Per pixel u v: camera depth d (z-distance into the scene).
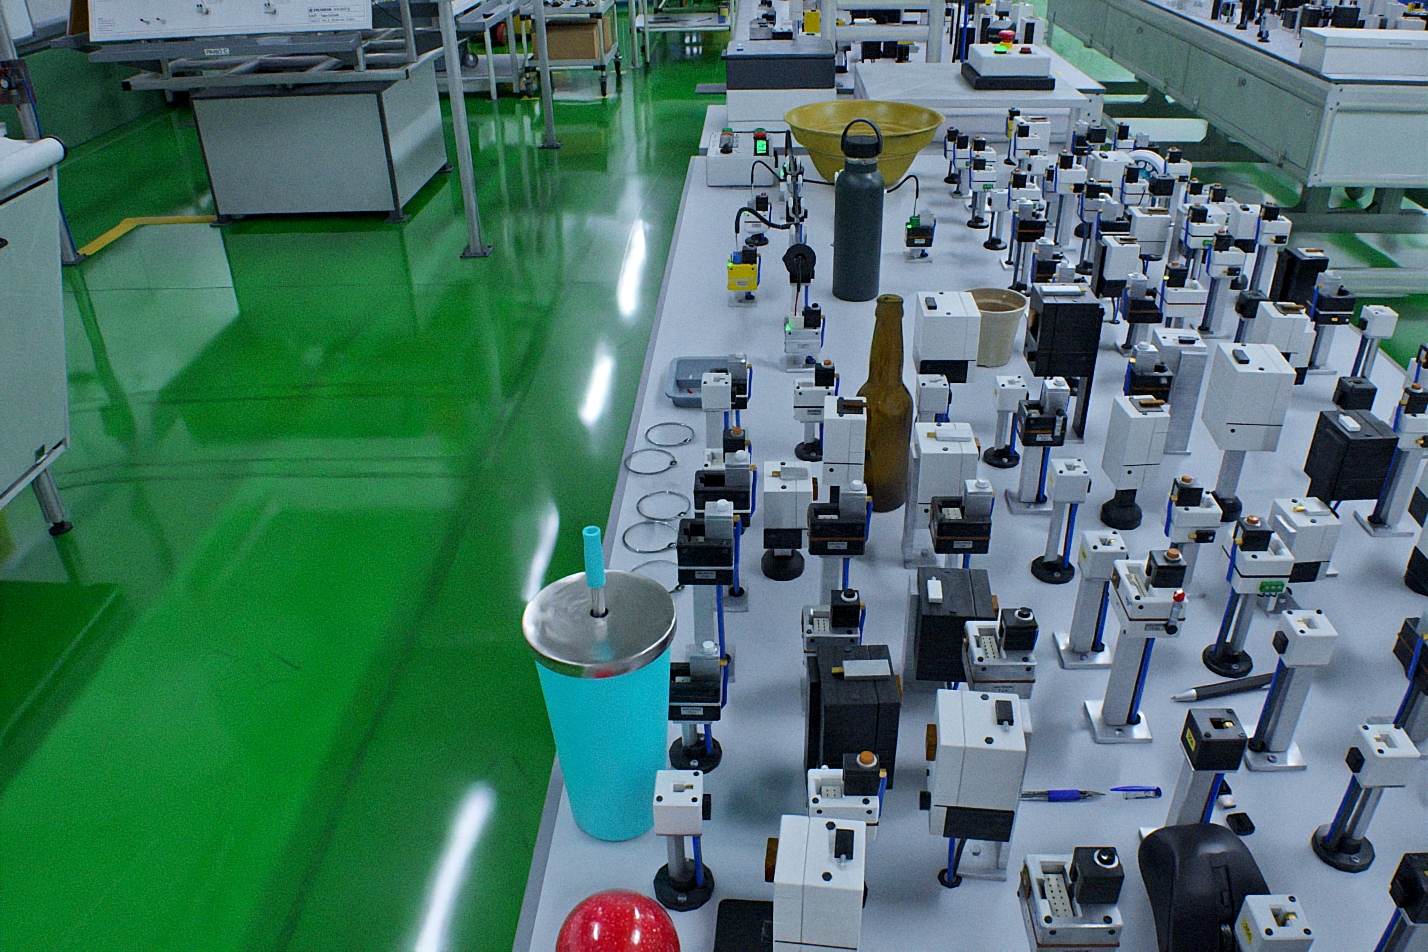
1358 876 0.723
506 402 3.377
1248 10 3.931
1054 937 0.553
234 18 4.230
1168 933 0.653
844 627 0.842
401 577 2.584
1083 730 0.855
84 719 2.169
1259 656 0.925
